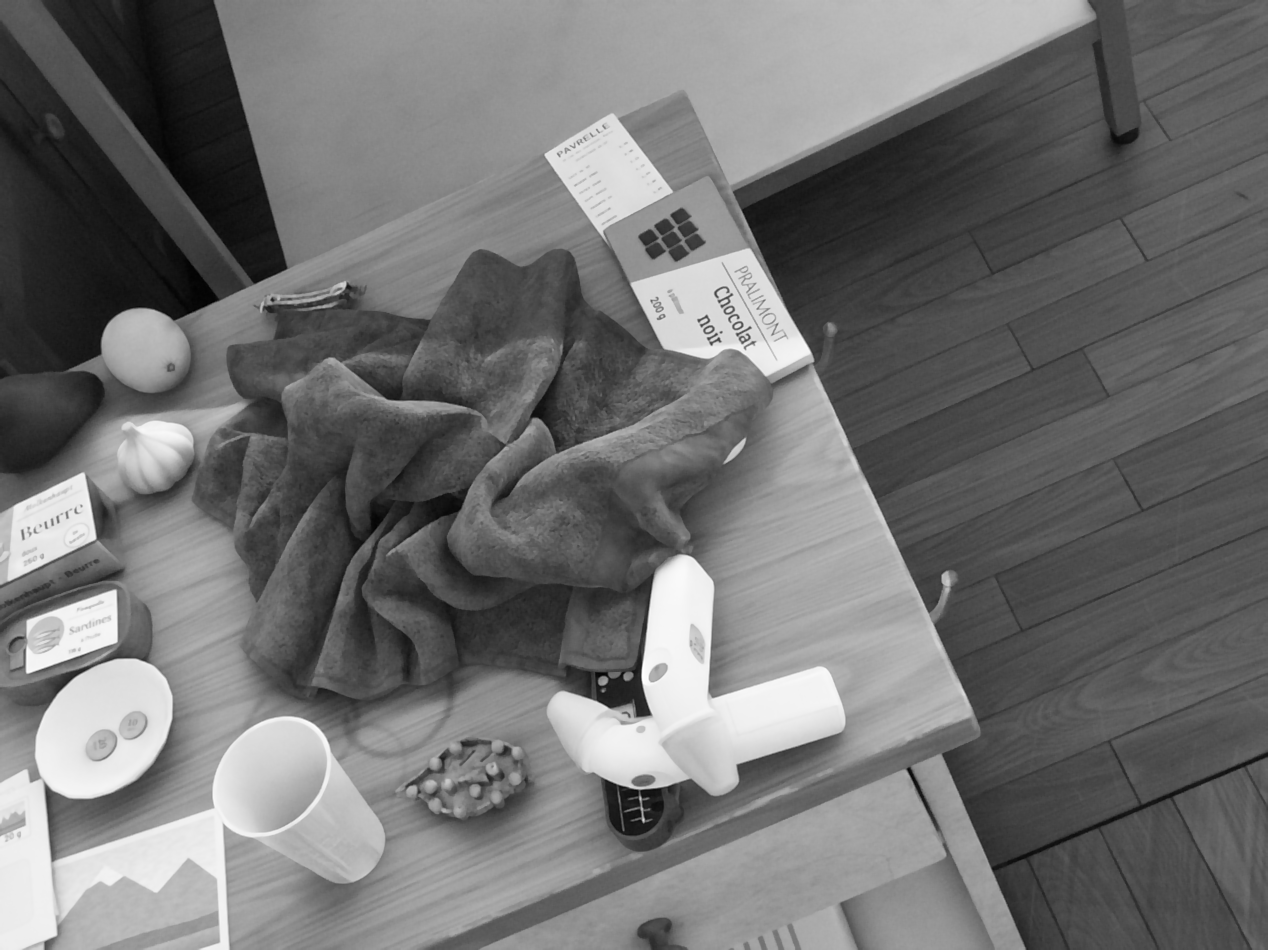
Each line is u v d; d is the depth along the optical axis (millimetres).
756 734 1048
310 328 1361
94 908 1160
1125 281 2223
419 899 1096
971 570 2081
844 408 2249
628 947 1169
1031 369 2198
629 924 1146
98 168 2387
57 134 2164
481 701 1156
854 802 1108
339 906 1110
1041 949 1836
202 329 1405
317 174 2407
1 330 1831
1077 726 1947
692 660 1044
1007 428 2165
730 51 2298
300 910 1116
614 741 1051
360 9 2559
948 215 2357
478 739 1116
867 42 2235
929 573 2095
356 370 1260
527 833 1098
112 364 1353
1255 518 2010
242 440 1284
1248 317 2145
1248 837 1833
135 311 1363
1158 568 2014
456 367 1245
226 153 2844
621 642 1120
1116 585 2018
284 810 1110
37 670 1245
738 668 1113
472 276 1280
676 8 2368
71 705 1233
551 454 1199
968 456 2161
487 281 1282
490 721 1146
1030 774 1935
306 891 1122
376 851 1111
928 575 2094
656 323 1260
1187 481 2058
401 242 1390
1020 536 2085
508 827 1104
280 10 2611
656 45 2343
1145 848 1858
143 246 2410
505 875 1088
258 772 1087
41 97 2286
